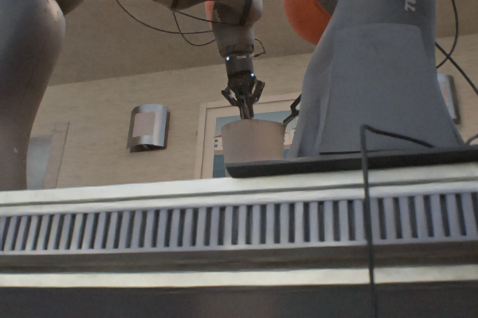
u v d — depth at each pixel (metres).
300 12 0.750
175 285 0.482
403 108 0.492
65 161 3.130
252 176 0.516
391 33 0.532
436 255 0.445
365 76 0.514
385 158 0.470
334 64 0.526
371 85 0.509
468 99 2.654
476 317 0.847
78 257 0.488
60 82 3.392
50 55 0.837
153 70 3.237
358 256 0.455
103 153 3.084
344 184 0.489
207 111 3.012
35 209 0.568
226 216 0.457
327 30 0.637
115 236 0.475
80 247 0.481
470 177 0.463
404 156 0.465
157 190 0.534
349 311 0.814
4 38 0.775
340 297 0.709
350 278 0.447
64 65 3.215
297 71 2.993
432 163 0.476
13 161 0.750
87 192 0.553
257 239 0.441
